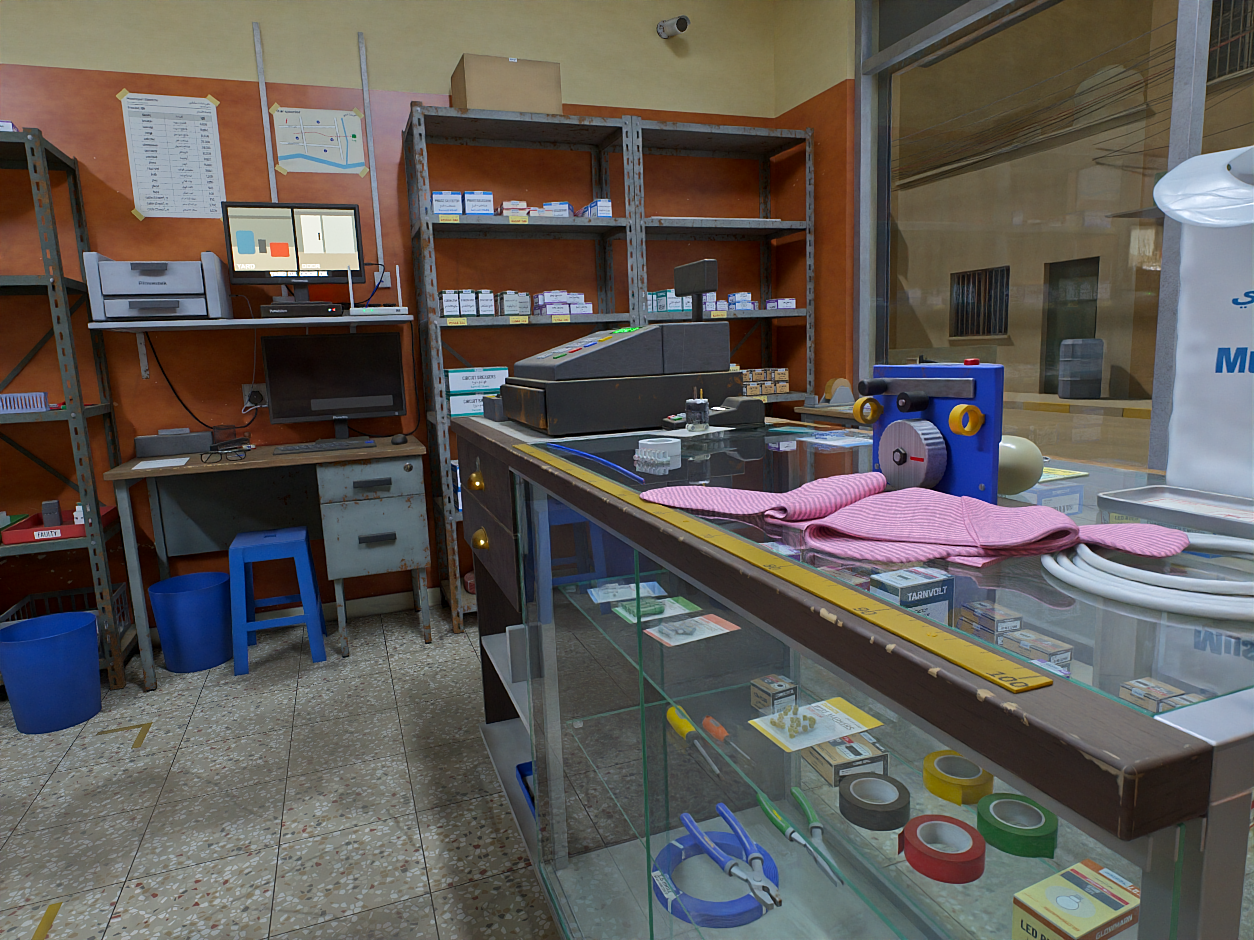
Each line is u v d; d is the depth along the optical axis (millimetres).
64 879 1652
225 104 2832
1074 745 295
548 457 1114
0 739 2295
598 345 1418
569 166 3303
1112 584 452
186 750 2183
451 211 2814
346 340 2963
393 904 1535
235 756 2138
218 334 2925
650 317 3106
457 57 3088
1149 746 288
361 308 2728
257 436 3019
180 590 2881
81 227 2722
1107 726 304
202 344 2911
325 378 2955
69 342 2432
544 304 3013
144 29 2717
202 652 2735
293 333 3015
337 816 1838
